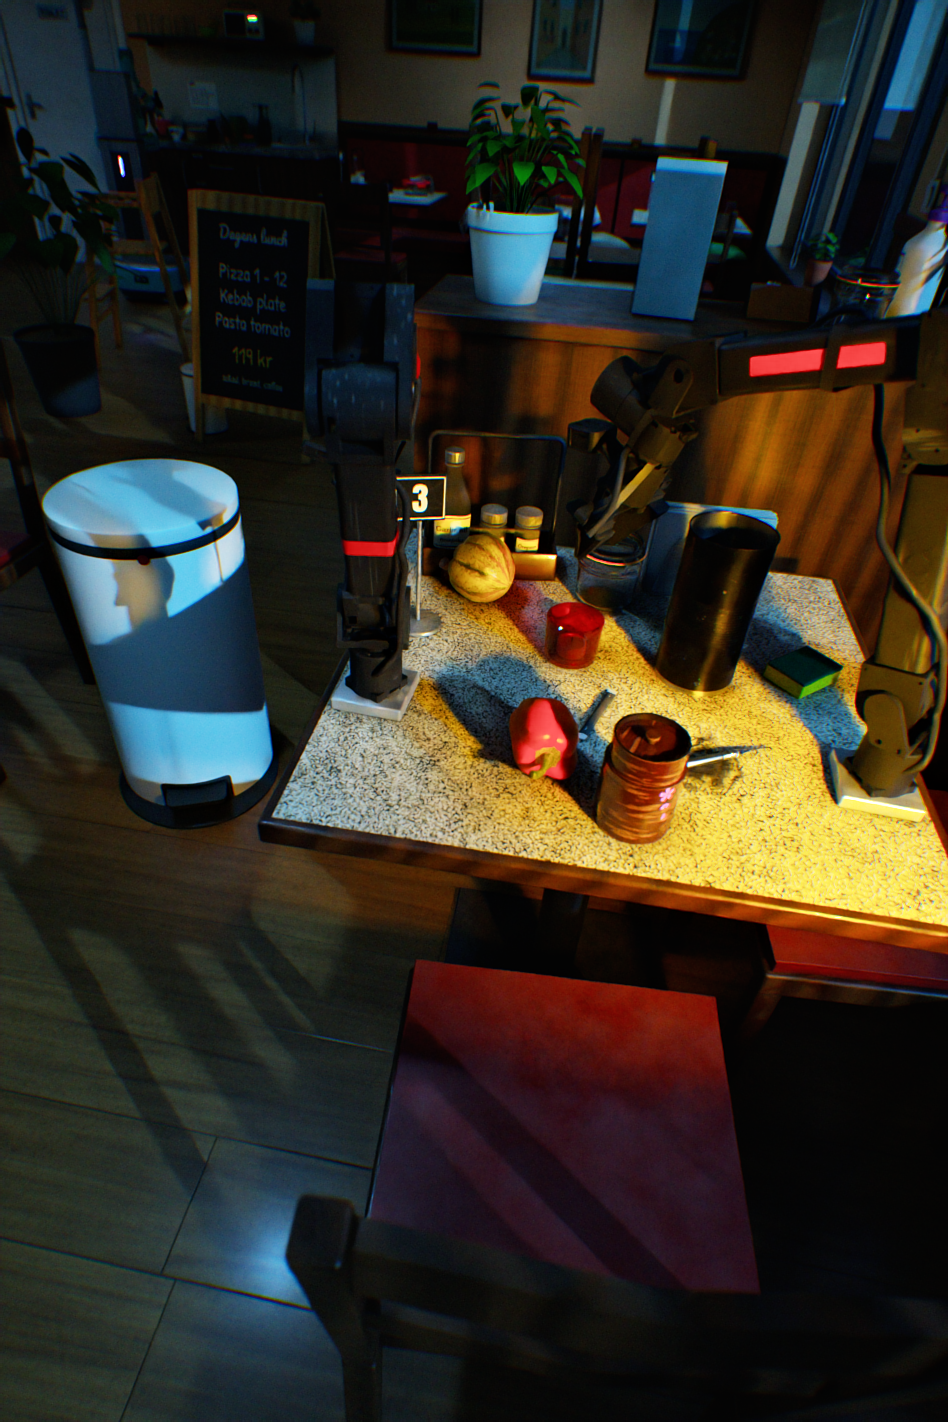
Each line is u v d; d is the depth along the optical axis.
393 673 0.895
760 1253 1.164
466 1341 0.536
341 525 0.746
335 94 5.391
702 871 0.755
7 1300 1.074
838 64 3.756
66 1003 1.411
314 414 0.626
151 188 3.944
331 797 0.805
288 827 0.773
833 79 3.810
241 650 1.621
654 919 1.621
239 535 1.521
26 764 1.875
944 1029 1.464
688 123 5.177
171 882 1.629
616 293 1.441
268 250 3.063
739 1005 1.112
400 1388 1.024
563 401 1.314
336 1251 0.395
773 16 4.785
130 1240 1.135
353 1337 0.564
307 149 5.291
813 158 4.751
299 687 2.163
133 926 1.542
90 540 1.350
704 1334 0.393
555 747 0.807
